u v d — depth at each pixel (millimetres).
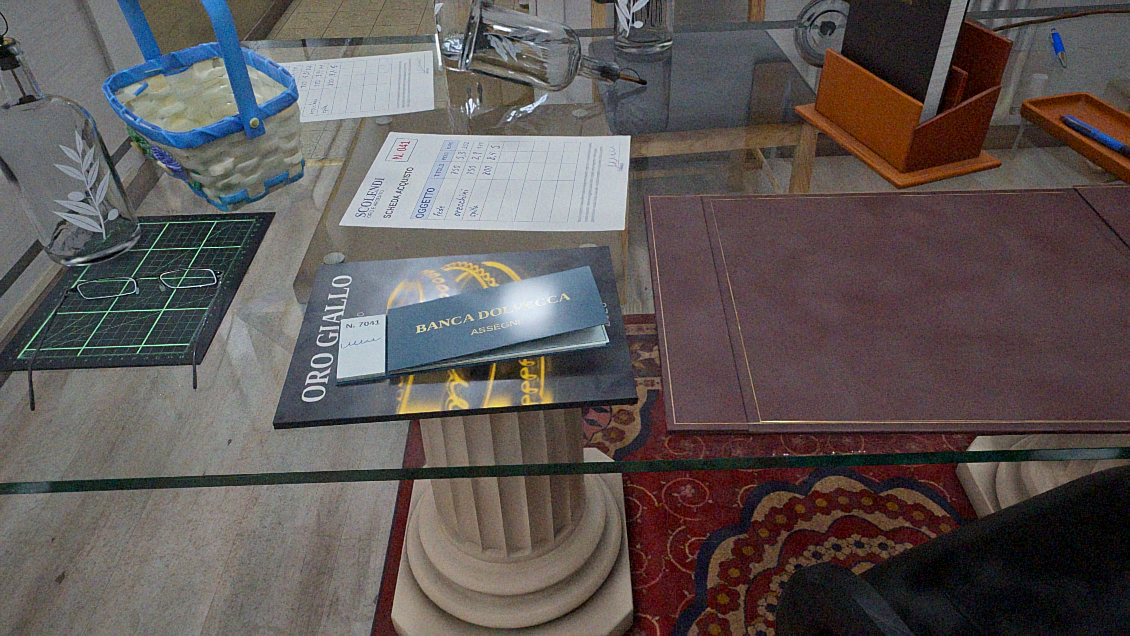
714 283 737
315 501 1528
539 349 670
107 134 2270
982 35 849
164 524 1501
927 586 747
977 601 730
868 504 1472
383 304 731
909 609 730
